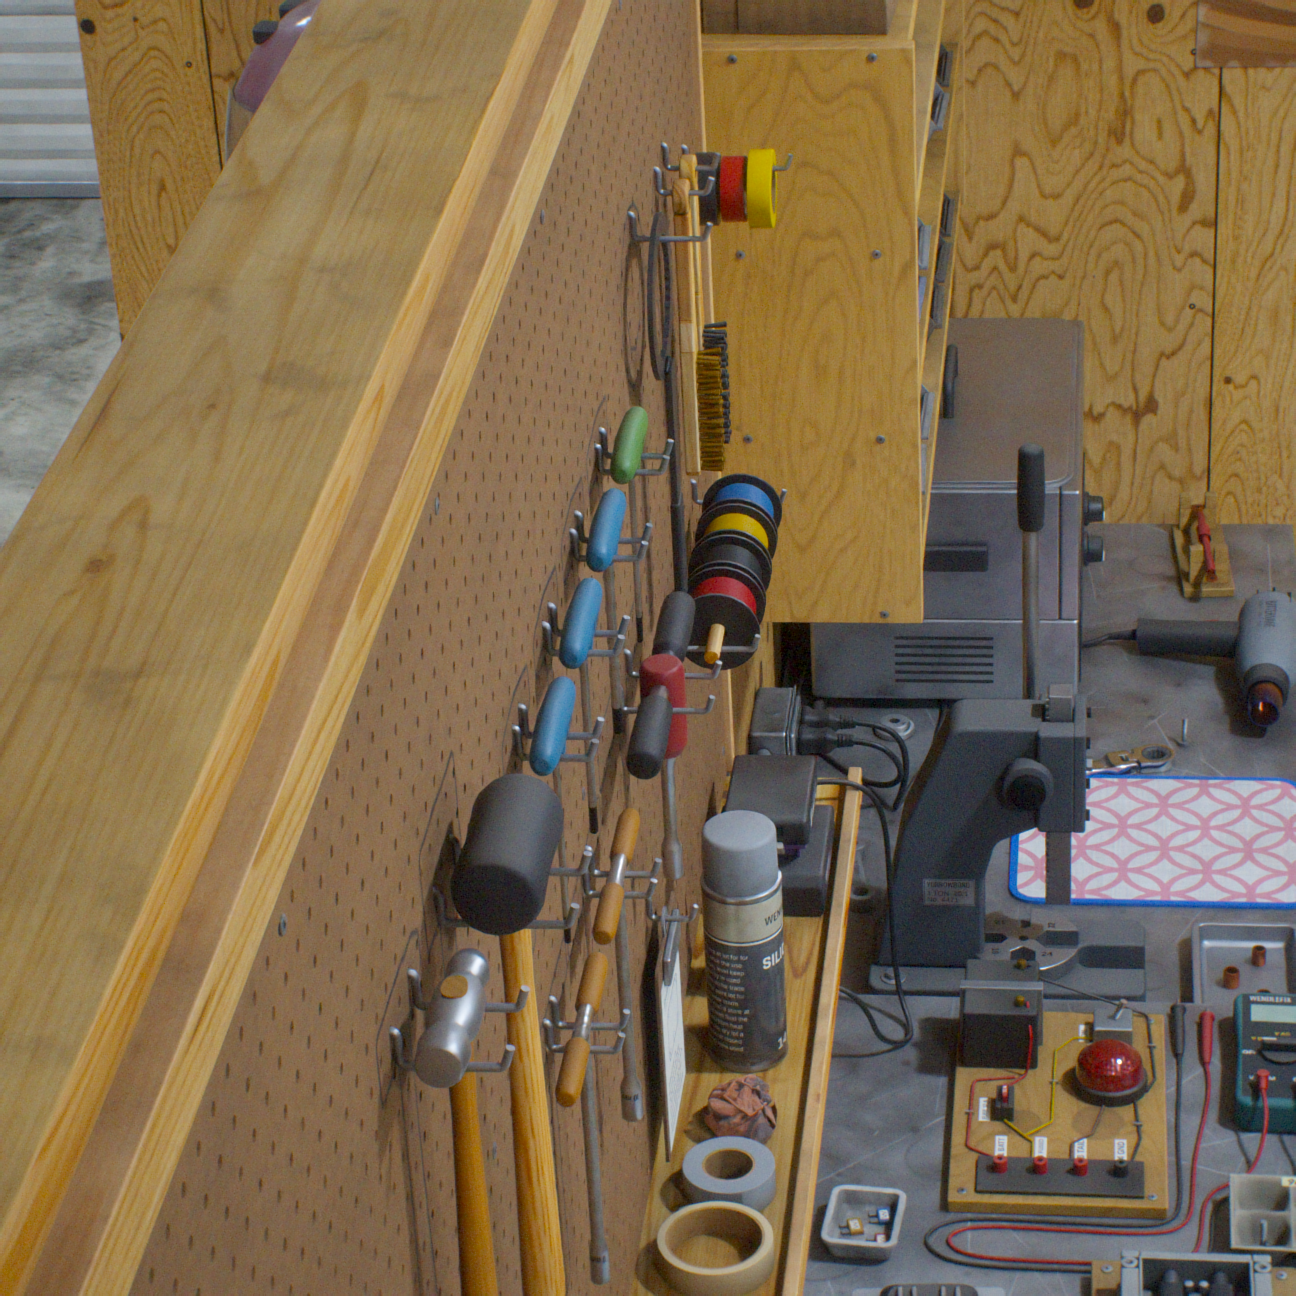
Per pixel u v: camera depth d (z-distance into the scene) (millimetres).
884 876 3760
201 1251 1393
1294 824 3800
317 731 1554
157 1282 1329
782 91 3084
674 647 2614
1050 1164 3158
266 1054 1497
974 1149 3185
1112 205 4342
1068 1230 3102
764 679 3969
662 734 2505
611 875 2404
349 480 1711
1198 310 4396
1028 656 3461
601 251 2467
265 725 1536
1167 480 4512
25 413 6856
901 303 3167
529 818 1874
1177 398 4456
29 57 7692
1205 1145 3201
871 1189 3134
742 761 3186
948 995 3506
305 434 1714
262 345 1809
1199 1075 3292
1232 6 4205
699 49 2991
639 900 2708
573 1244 2384
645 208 2701
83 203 7793
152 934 1364
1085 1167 3139
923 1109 3268
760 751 3785
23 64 7698
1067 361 4175
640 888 2713
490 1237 1839
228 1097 1433
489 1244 1838
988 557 3948
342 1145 1650
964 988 3300
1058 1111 3232
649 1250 2738
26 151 7797
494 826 1862
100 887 1369
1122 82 4266
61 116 7747
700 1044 2970
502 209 2037
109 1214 1244
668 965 2725
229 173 2020
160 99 4421
